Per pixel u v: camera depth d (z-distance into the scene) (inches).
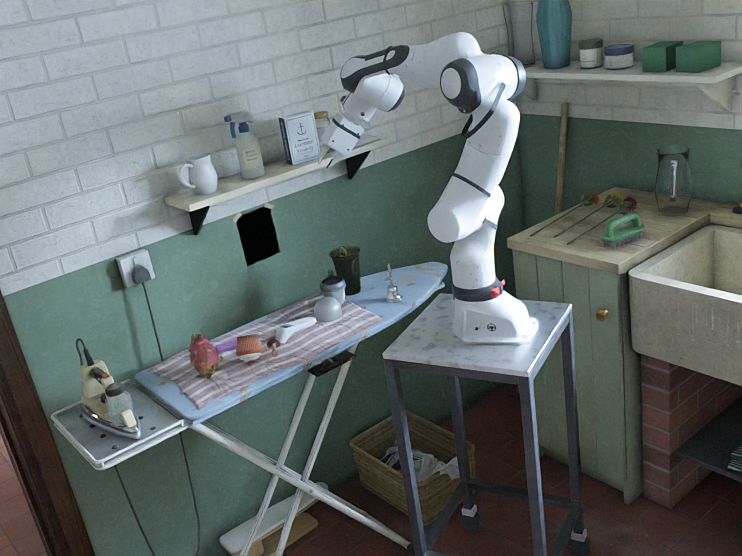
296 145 96.12
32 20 79.06
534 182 128.55
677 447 101.55
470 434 126.01
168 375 85.71
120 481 89.13
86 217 86.64
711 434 103.14
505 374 76.03
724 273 101.19
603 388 100.81
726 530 99.08
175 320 96.09
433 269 102.06
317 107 102.36
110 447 75.42
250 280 101.58
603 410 102.19
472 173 74.28
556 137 121.84
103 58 84.17
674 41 98.90
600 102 113.48
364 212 110.96
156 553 101.47
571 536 97.76
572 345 87.57
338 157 91.26
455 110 117.70
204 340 84.36
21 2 78.09
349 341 87.31
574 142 119.53
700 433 103.67
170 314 95.50
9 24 77.84
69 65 82.17
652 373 98.15
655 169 110.41
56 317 86.92
